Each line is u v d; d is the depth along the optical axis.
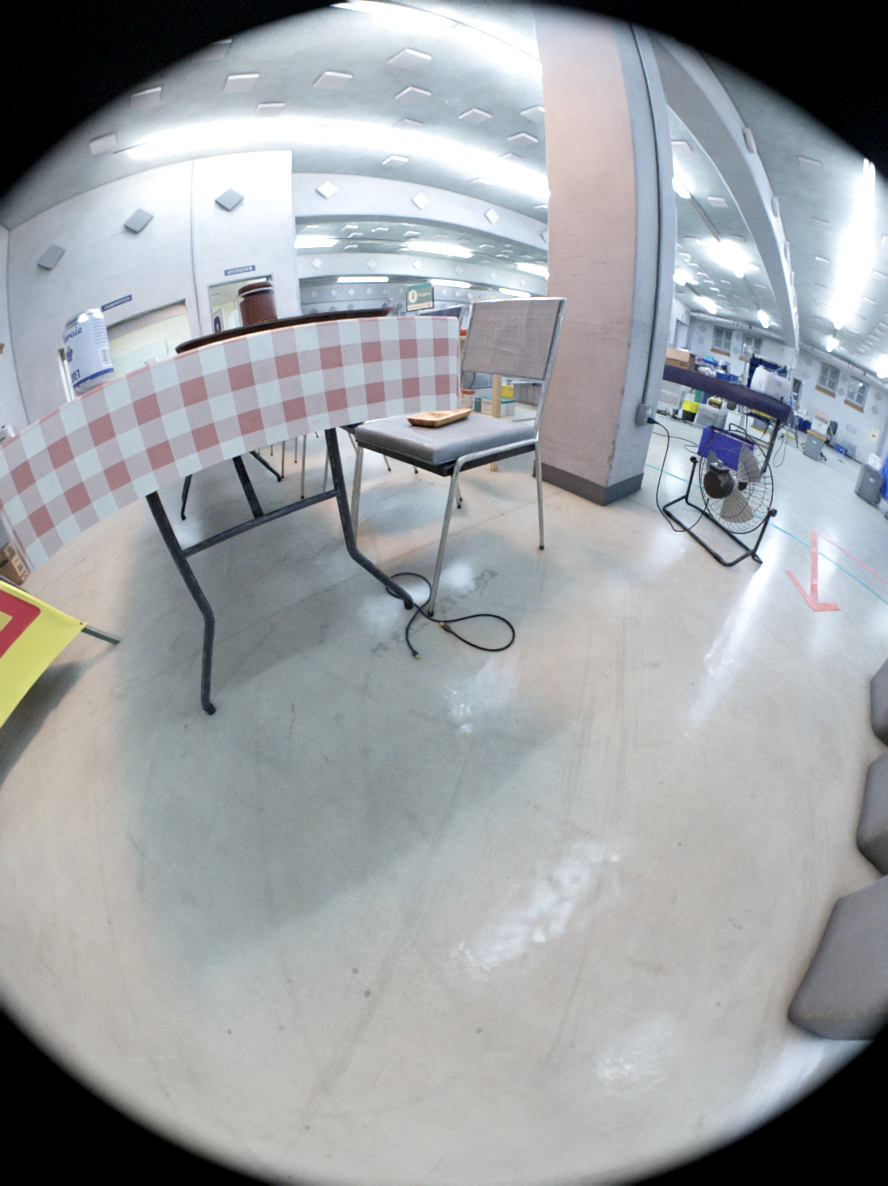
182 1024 0.184
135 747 0.634
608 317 1.050
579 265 0.984
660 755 0.652
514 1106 0.146
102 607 1.057
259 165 1.620
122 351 4.374
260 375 0.351
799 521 1.646
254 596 1.085
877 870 0.246
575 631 0.948
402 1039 0.265
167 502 1.883
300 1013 0.280
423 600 1.056
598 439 1.405
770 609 0.993
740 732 0.660
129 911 0.333
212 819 0.542
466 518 1.445
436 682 0.830
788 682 0.747
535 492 1.656
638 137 0.385
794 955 0.223
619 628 0.952
